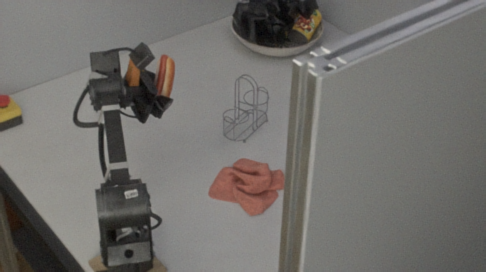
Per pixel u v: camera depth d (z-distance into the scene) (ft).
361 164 2.970
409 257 3.682
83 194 6.296
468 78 3.158
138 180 4.204
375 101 2.808
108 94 5.059
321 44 8.231
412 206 3.427
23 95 7.372
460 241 3.978
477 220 3.979
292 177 2.908
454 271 4.136
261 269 5.698
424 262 3.824
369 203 3.166
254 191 6.255
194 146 6.819
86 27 7.543
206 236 5.952
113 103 4.959
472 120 3.372
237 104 7.334
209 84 7.589
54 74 7.586
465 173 3.601
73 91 7.443
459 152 3.450
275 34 7.903
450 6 2.991
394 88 2.844
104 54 5.327
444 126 3.237
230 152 6.764
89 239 5.900
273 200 6.266
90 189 6.346
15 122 6.957
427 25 2.829
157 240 5.907
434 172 3.395
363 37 2.752
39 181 6.409
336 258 3.227
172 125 7.053
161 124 7.061
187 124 7.070
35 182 6.398
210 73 7.743
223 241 5.914
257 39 7.793
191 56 7.985
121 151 4.489
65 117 7.112
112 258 4.190
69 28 7.425
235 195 6.236
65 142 6.823
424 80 2.949
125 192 4.052
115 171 4.318
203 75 7.712
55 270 7.816
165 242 5.892
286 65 7.891
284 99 7.416
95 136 6.900
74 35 7.502
